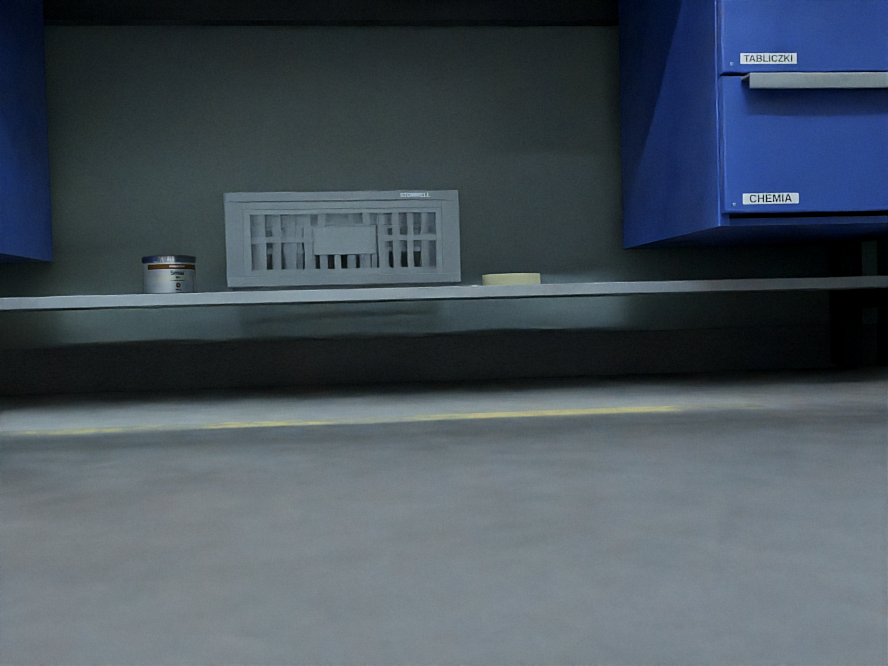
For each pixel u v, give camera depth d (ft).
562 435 3.618
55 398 5.943
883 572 1.706
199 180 6.353
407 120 6.471
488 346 6.550
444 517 2.254
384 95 6.452
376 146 6.457
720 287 5.055
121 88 6.288
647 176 5.667
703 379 6.035
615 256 6.635
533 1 6.248
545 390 5.560
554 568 1.791
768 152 4.499
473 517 2.245
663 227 5.392
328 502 2.469
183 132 6.334
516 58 6.528
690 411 4.293
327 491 2.620
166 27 6.304
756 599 1.572
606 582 1.691
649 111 5.589
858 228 4.949
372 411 4.665
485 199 6.537
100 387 6.314
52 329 6.293
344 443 3.562
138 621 1.546
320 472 2.933
